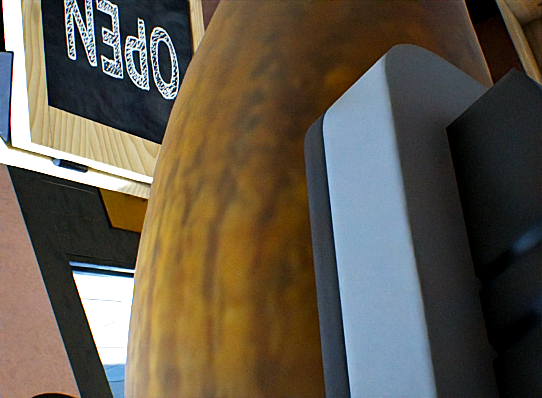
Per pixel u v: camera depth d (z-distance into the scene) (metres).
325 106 0.086
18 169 2.010
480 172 0.069
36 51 1.228
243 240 0.082
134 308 0.089
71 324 1.966
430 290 0.062
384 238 0.065
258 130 0.086
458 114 0.075
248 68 0.089
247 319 0.080
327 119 0.075
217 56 0.093
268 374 0.078
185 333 0.082
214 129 0.088
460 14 0.097
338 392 0.063
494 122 0.069
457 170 0.070
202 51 0.095
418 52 0.076
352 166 0.071
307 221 0.082
